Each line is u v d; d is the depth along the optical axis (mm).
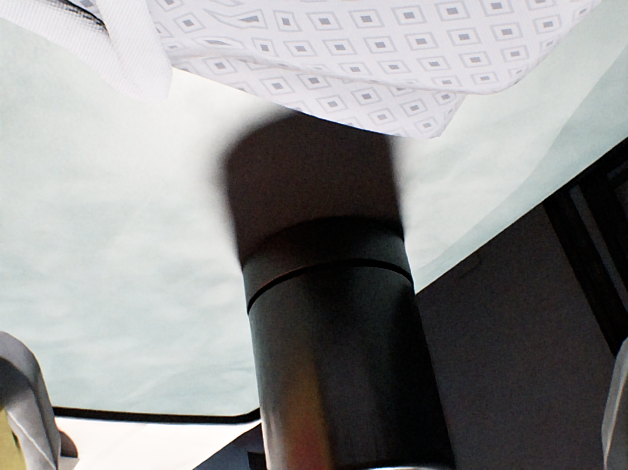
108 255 325
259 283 324
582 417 1356
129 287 349
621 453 62
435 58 216
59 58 232
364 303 305
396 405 287
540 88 274
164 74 221
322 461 279
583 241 1212
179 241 323
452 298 1661
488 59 218
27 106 246
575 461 1354
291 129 274
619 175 1244
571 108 285
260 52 215
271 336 311
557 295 1439
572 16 207
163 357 413
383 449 277
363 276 311
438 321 1685
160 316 375
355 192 311
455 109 250
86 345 391
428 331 1705
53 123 254
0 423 57
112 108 252
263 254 327
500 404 1509
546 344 1443
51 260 322
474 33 208
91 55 214
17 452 60
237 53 216
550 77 270
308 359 297
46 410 64
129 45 211
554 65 265
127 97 249
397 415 285
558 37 214
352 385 288
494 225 348
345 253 314
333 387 289
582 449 1346
